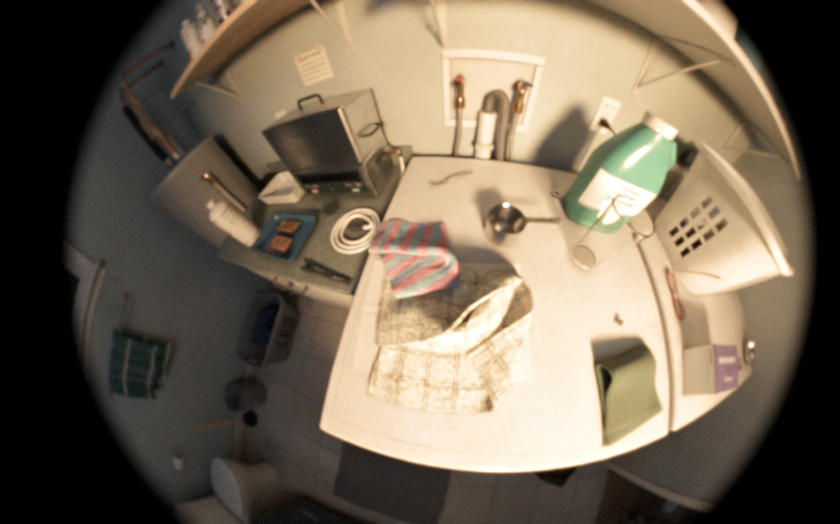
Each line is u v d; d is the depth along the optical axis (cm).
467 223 37.7
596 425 16.6
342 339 26.5
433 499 57.3
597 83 29.0
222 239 58.3
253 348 94.3
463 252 34.1
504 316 26.9
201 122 40.4
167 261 41.9
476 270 32.0
